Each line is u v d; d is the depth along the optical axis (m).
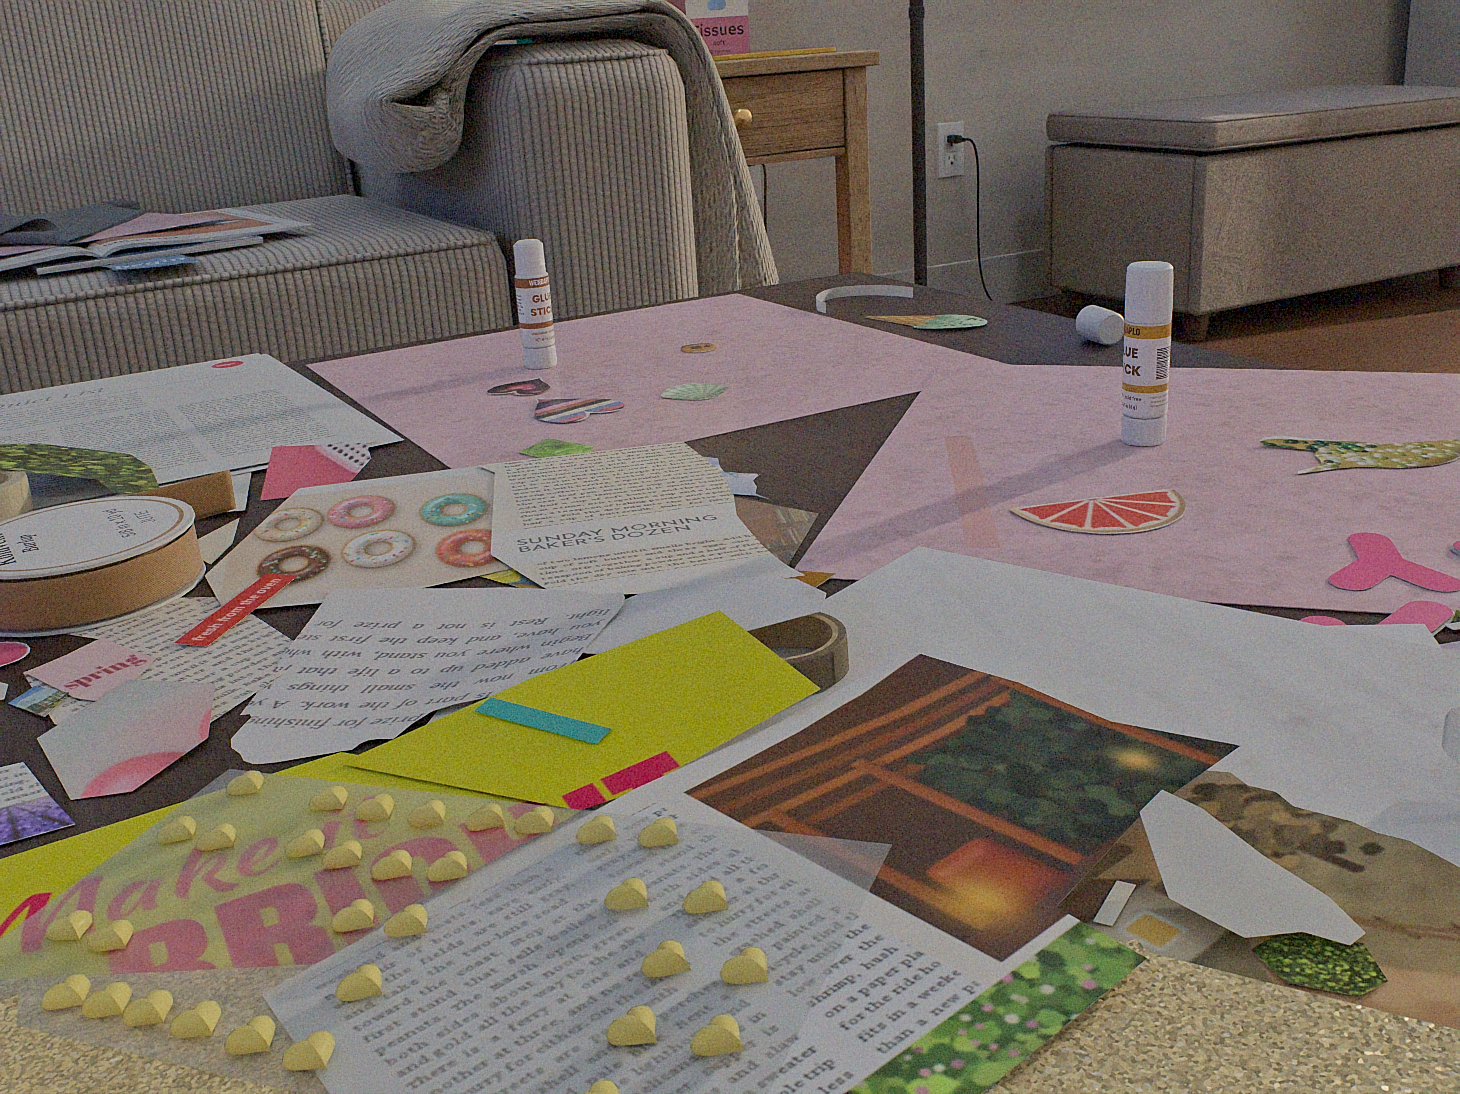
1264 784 0.322
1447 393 0.643
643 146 1.454
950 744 0.339
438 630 0.455
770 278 1.627
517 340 0.879
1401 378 0.672
